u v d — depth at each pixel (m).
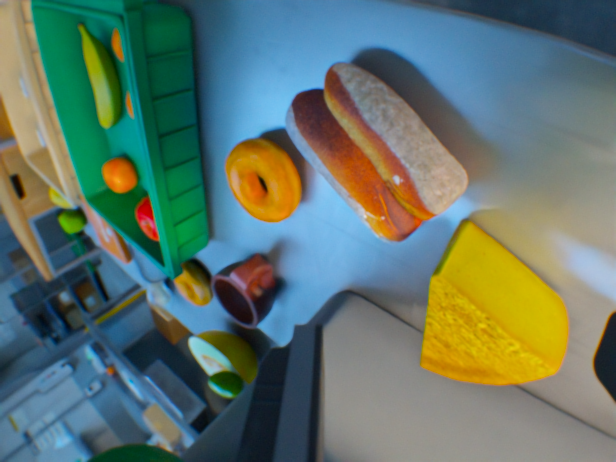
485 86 0.221
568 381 0.280
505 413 0.293
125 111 0.518
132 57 0.310
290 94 0.325
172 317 2.577
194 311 0.791
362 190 0.271
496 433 0.278
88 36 0.437
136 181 0.594
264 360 0.073
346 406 0.293
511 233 0.257
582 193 0.212
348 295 0.398
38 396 2.451
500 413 0.293
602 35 0.708
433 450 0.266
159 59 0.334
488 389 0.312
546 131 0.210
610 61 0.169
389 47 0.248
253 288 0.466
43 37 0.437
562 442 0.269
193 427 1.972
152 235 0.510
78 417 2.390
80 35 0.479
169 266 0.500
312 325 0.078
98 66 0.449
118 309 3.078
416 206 0.247
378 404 0.296
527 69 0.200
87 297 5.598
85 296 5.598
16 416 2.284
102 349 2.363
